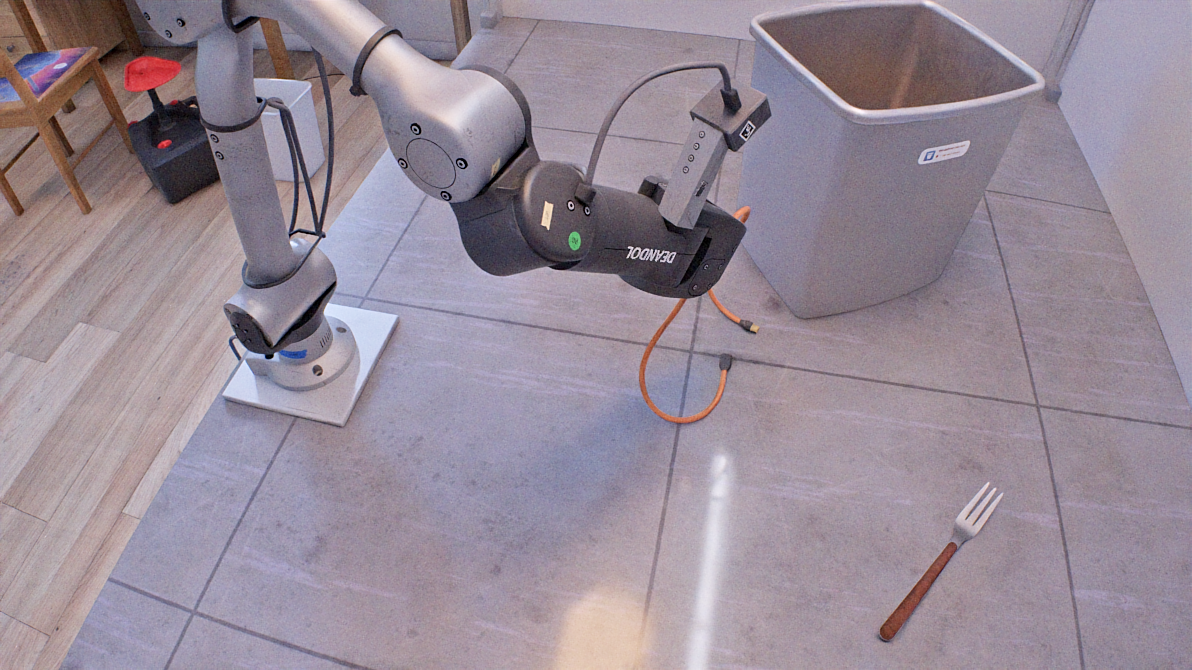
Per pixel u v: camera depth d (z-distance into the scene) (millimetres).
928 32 793
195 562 607
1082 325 825
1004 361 786
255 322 647
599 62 1250
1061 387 759
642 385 705
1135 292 867
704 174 498
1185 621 563
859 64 826
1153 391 753
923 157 661
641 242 504
